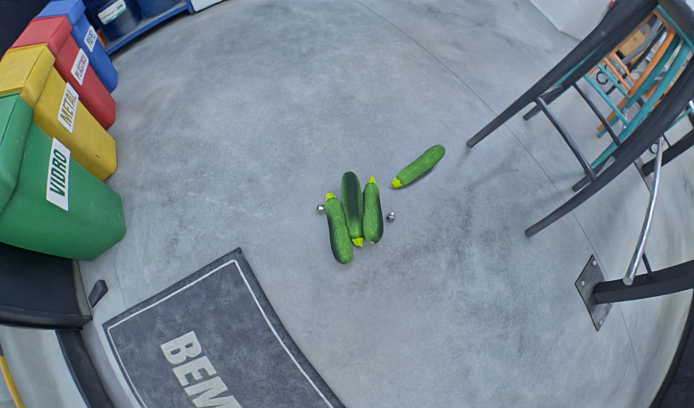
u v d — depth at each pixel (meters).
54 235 0.342
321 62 0.879
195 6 1.020
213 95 0.803
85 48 0.552
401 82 0.855
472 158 0.745
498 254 0.629
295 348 0.512
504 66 0.961
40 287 0.297
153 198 0.642
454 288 0.591
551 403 0.425
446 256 0.624
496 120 0.621
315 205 0.663
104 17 0.695
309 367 0.494
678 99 0.157
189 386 0.435
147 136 0.728
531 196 0.705
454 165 0.731
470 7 1.192
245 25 0.988
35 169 0.252
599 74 1.028
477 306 0.572
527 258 0.625
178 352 0.472
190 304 0.529
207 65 0.870
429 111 0.808
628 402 0.322
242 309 0.539
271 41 0.931
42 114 0.303
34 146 0.255
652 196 0.438
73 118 0.445
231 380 0.461
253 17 1.019
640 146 0.274
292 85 0.826
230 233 0.621
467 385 0.483
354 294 0.580
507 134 0.796
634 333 0.480
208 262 0.586
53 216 0.311
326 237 0.632
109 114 0.714
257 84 0.825
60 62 0.377
